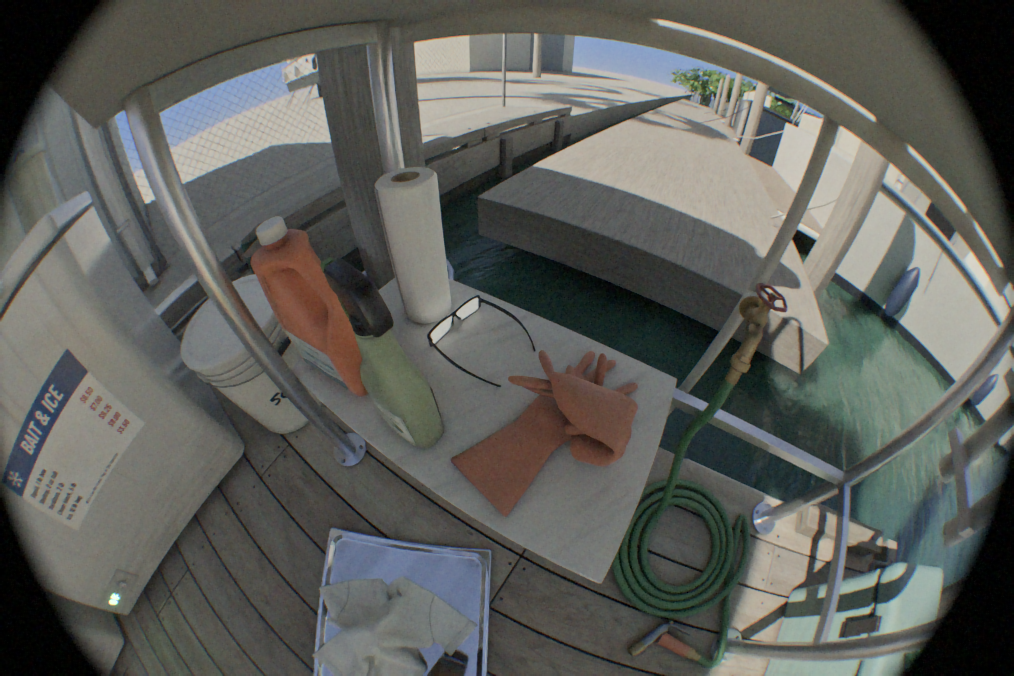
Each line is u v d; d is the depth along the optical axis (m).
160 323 0.631
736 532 0.583
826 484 0.411
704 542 0.597
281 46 0.224
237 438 0.668
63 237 0.137
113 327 0.285
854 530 0.432
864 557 0.396
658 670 0.392
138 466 0.358
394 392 0.346
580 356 0.565
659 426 0.471
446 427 0.472
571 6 0.259
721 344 0.545
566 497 0.402
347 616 0.466
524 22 0.325
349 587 0.532
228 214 1.910
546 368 0.459
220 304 0.332
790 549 0.527
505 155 2.870
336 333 0.398
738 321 0.493
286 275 0.380
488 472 0.414
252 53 0.199
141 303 0.516
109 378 0.285
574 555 0.348
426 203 0.435
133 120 0.116
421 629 0.484
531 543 0.360
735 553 0.545
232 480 0.661
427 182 0.416
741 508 0.641
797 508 0.481
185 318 1.100
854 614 0.178
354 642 0.373
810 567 0.464
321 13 0.187
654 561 0.584
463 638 0.479
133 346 0.340
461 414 0.487
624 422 0.383
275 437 0.772
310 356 0.471
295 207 1.459
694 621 0.462
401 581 0.559
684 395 0.526
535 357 0.563
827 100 0.173
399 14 0.289
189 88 0.159
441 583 0.566
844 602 0.230
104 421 0.273
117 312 0.312
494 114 3.686
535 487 0.413
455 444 0.454
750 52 0.202
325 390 0.506
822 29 0.057
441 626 0.495
